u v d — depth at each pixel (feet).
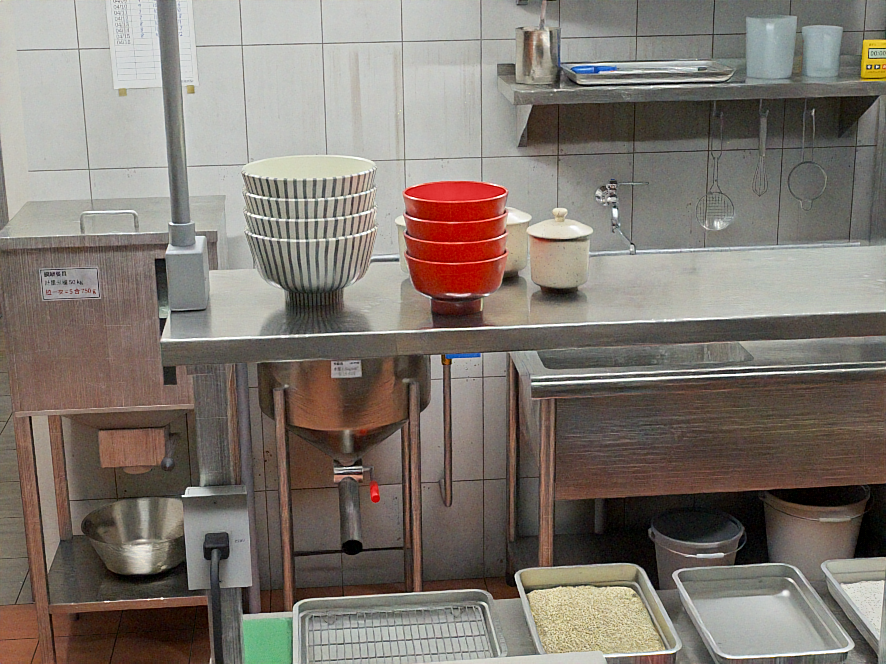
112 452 11.419
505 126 12.165
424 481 13.031
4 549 14.096
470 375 12.780
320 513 13.022
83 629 12.524
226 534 5.549
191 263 5.306
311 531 13.064
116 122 11.839
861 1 12.155
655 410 10.923
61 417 12.205
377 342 5.087
